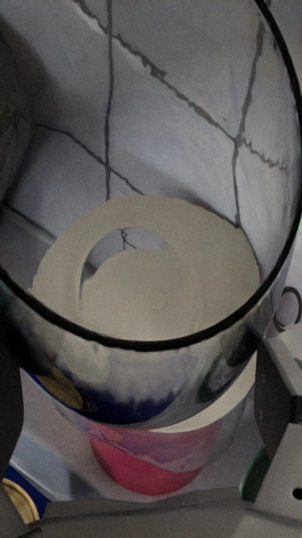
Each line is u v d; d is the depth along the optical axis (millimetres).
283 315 400
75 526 67
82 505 72
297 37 263
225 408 319
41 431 410
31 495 455
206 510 73
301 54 268
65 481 436
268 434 132
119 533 67
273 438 127
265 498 67
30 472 459
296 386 115
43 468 443
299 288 374
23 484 456
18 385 124
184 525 70
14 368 120
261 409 139
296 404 112
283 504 67
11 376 118
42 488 462
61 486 453
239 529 57
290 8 256
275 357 128
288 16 259
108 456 379
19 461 460
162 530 68
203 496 78
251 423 485
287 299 387
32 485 459
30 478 462
